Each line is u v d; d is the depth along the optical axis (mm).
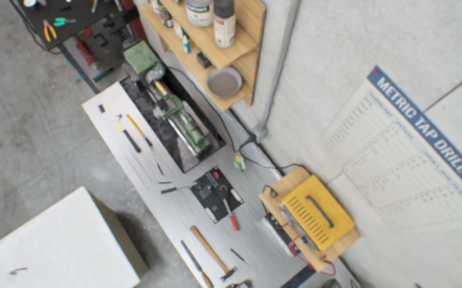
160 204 1873
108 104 2064
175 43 1542
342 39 790
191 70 1497
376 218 1218
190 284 2575
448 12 521
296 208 1302
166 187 1903
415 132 761
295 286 2331
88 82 2834
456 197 767
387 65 714
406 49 643
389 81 736
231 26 1039
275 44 1085
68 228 2119
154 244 2670
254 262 1774
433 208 873
